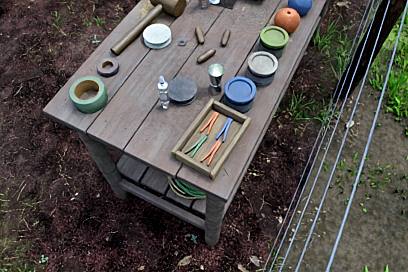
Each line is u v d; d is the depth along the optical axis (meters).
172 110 1.001
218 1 1.229
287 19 1.107
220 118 0.981
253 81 1.035
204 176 0.903
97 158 1.290
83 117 0.985
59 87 2.025
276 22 1.132
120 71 1.069
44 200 1.683
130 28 1.162
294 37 1.154
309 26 1.182
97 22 2.299
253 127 0.978
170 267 1.543
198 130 0.961
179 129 0.971
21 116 1.922
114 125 0.974
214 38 1.144
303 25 1.183
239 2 1.235
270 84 1.053
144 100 1.017
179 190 1.462
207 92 1.034
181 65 1.084
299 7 1.165
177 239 1.604
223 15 1.199
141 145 0.944
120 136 0.957
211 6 1.222
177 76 1.062
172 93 0.999
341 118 1.949
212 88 1.012
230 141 0.945
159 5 1.150
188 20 1.184
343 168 1.810
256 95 1.032
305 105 1.987
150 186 1.501
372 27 1.573
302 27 1.178
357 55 1.748
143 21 1.122
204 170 0.875
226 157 0.898
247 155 0.934
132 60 1.092
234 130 0.963
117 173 1.472
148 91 1.033
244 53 1.113
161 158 0.926
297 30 1.171
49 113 0.990
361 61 1.747
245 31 1.162
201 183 0.893
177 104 1.006
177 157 0.910
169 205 1.482
